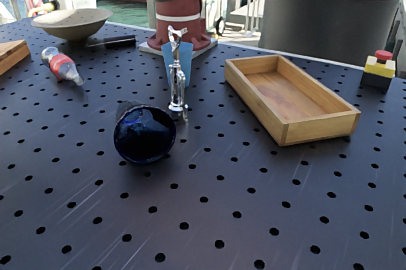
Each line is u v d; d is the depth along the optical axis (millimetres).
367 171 454
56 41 1012
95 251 339
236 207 395
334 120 498
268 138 528
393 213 383
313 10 1063
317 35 1102
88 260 329
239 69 732
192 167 473
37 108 619
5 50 812
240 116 592
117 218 380
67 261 328
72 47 953
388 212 385
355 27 1055
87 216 382
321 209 392
